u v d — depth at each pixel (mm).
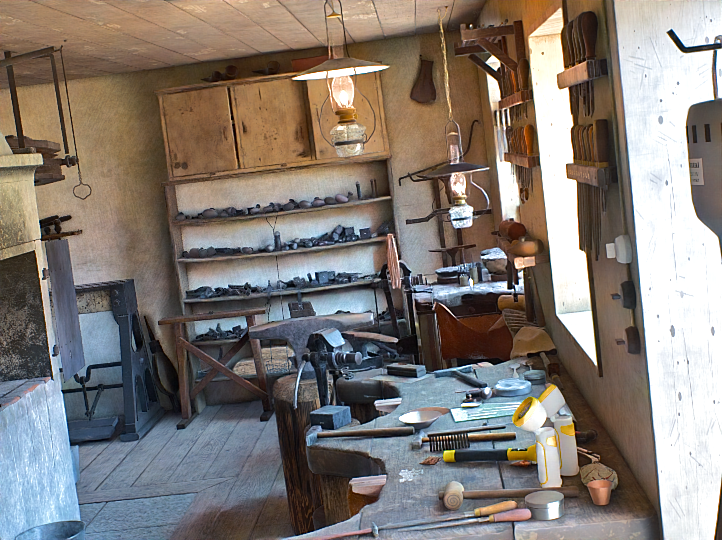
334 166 7592
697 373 2413
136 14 4854
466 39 4308
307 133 7321
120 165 7673
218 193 7660
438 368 5798
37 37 5216
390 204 7603
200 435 7034
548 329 4653
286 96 7298
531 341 4536
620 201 2532
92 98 7625
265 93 7304
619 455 2997
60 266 5669
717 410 2421
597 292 3120
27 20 4634
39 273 5307
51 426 5235
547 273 4430
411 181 7575
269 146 7346
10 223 5013
